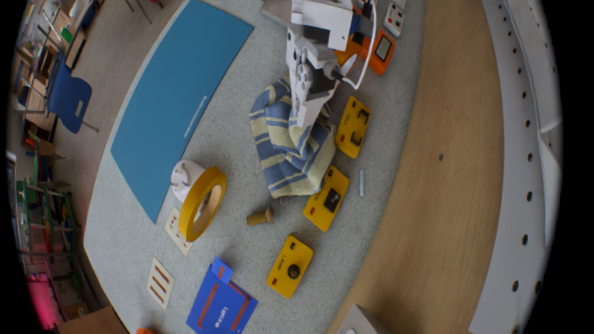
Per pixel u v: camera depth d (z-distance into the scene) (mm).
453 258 117
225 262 314
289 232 327
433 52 329
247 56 390
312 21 163
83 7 579
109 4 1509
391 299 185
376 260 274
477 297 62
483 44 137
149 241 313
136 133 354
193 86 374
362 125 346
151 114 363
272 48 394
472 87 162
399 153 354
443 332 80
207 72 380
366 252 318
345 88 378
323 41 176
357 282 294
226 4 421
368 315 181
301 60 190
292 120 281
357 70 387
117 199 326
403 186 297
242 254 318
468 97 170
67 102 603
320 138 325
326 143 329
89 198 1018
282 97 341
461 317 69
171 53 392
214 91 372
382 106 373
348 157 352
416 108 353
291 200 337
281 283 293
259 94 373
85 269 862
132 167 339
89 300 686
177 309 287
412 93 382
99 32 1404
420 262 169
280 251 314
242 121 363
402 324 140
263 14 413
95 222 307
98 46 1350
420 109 331
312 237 325
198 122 362
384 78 386
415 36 418
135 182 333
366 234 325
